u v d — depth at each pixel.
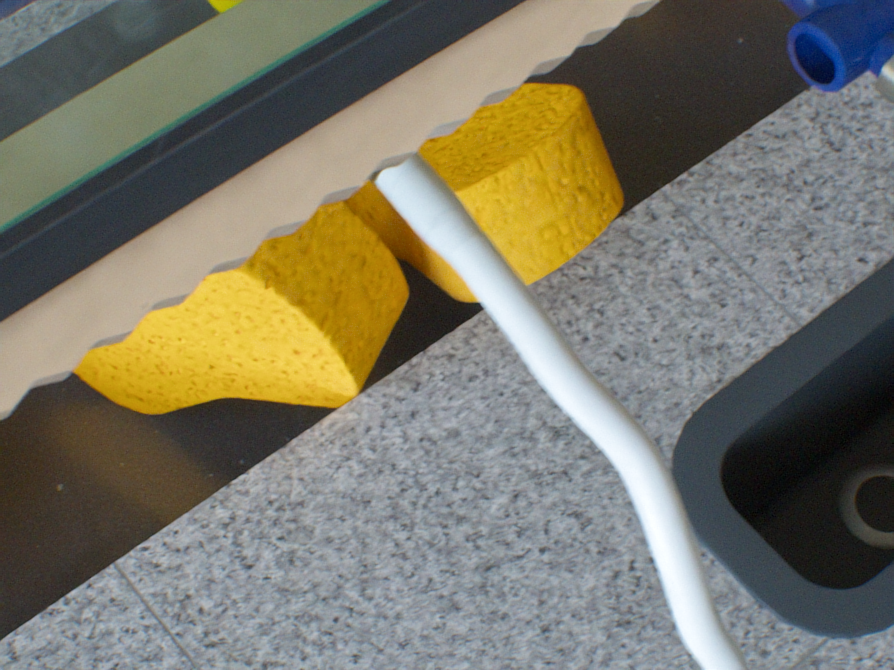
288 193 0.288
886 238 0.852
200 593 0.741
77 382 0.901
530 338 0.488
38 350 0.272
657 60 1.028
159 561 0.747
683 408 0.799
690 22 1.045
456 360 0.804
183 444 0.887
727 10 1.051
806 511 0.905
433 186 0.496
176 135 0.265
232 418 0.896
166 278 0.281
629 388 0.802
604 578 0.755
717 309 0.826
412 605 0.744
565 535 0.764
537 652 0.737
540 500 0.772
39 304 0.270
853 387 0.864
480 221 0.803
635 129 1.002
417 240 0.837
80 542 0.857
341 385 0.790
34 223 0.256
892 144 0.881
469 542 0.760
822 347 0.816
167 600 0.738
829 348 0.816
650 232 0.845
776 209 0.856
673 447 0.789
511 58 0.305
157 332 0.818
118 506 0.868
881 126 0.887
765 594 0.753
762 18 1.050
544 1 0.307
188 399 0.860
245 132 0.273
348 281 0.775
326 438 0.781
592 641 0.741
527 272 0.818
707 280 0.834
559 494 0.774
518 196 0.803
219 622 0.735
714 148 0.999
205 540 0.753
